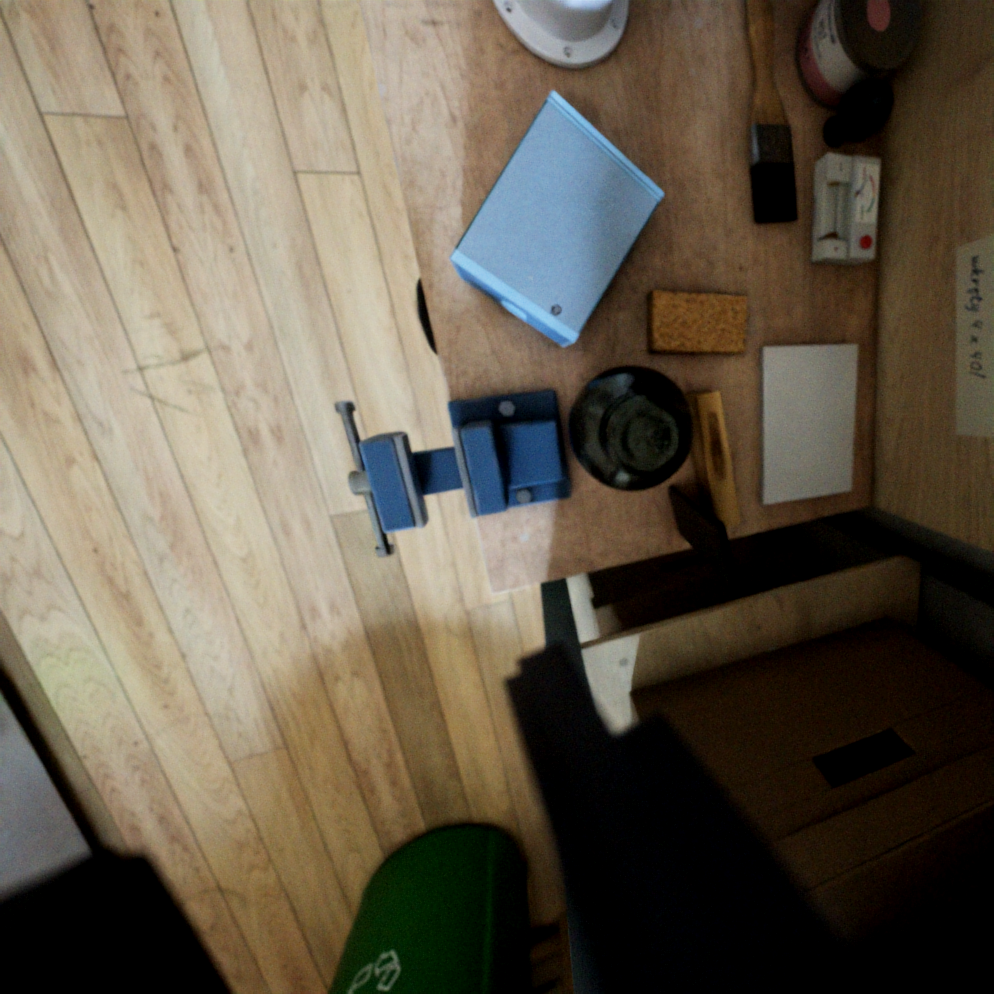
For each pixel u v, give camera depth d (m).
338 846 1.384
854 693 0.477
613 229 0.386
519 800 1.561
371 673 1.311
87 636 1.078
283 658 1.227
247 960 1.364
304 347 1.101
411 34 0.383
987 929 0.385
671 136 0.469
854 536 0.743
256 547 1.154
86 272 0.952
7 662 1.040
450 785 1.465
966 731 0.422
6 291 0.921
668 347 0.485
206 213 0.995
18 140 0.884
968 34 0.429
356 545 1.229
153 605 1.108
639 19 0.437
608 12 0.406
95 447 1.014
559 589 0.591
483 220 0.352
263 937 1.366
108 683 1.111
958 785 0.363
